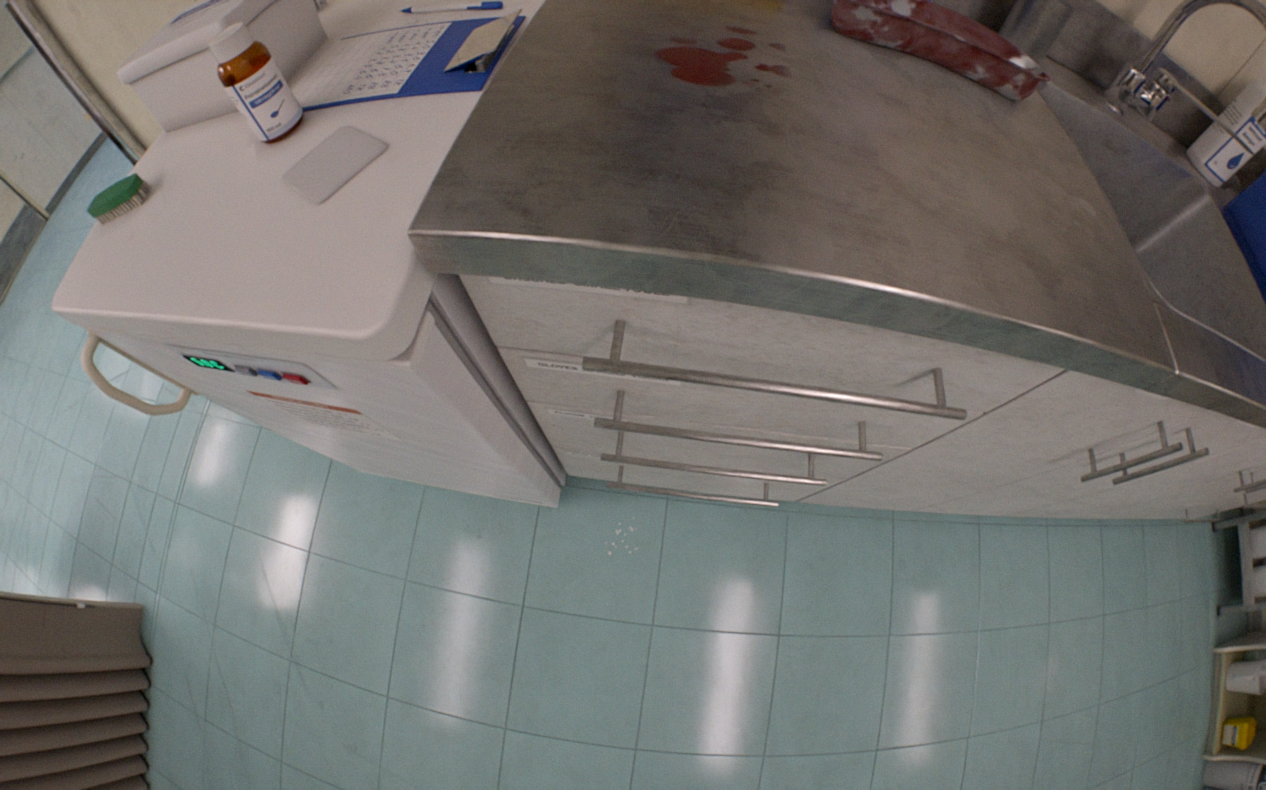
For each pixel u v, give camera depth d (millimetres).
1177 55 288
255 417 580
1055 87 367
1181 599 895
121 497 963
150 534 934
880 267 226
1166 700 762
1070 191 276
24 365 1125
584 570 984
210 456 1038
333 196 279
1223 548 945
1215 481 500
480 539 1001
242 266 257
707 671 906
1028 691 847
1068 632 900
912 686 879
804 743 839
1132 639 866
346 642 891
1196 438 347
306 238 265
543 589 966
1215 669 758
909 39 313
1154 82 314
